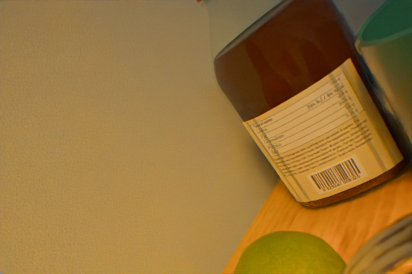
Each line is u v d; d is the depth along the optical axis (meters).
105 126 0.289
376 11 0.202
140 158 0.304
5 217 0.239
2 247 0.235
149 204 0.304
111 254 0.279
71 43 0.281
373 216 0.238
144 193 0.302
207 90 0.358
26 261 0.243
